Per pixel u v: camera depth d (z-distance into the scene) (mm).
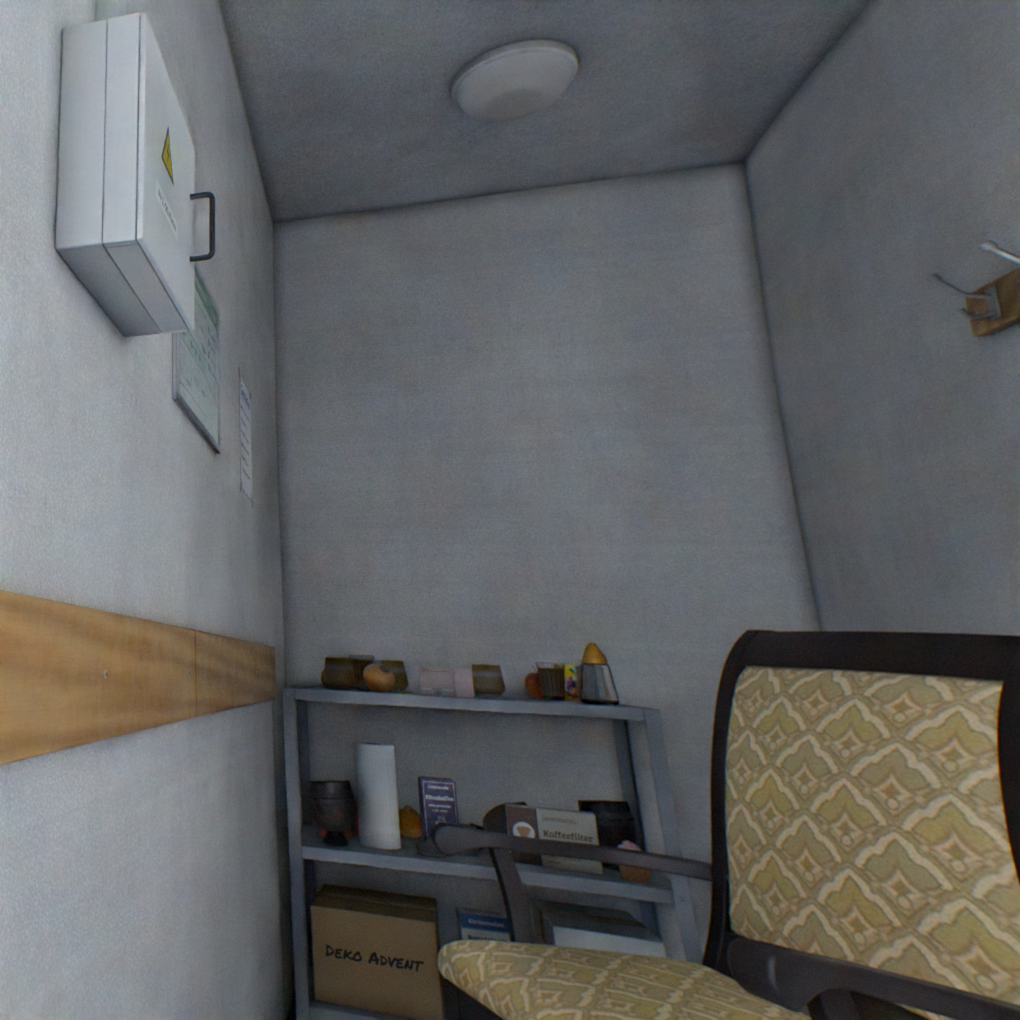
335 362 3297
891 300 2286
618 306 3060
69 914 980
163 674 1357
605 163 3063
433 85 2672
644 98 2728
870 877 1485
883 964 1464
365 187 3226
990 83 2017
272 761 2632
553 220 3183
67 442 1050
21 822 868
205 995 1597
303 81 2659
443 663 2977
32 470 938
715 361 2942
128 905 1189
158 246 1082
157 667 1324
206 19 2145
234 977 1865
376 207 3363
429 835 2716
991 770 1402
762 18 2423
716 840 1750
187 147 1286
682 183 3088
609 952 1636
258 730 2405
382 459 3173
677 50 2528
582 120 2832
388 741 2976
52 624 916
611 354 3034
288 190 3253
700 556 2837
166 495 1531
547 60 2490
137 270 1086
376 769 2676
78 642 991
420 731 2955
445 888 2844
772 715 1687
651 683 2802
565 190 3194
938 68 2152
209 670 1704
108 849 1121
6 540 864
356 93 2711
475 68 2557
